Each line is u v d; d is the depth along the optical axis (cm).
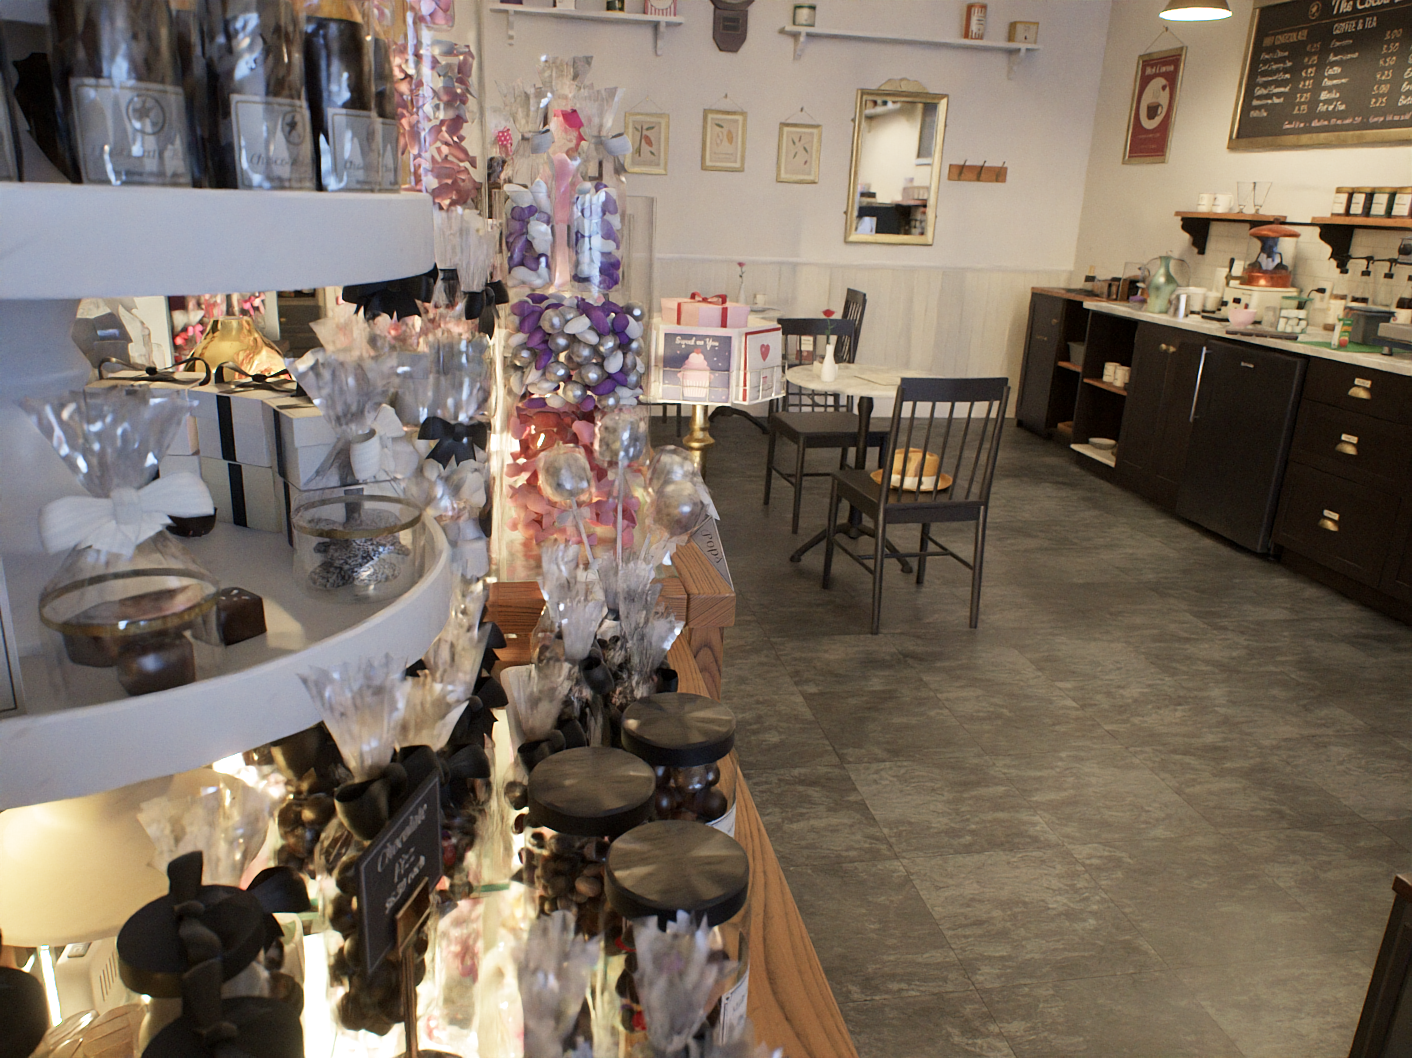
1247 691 323.5
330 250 42.6
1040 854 237.2
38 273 34.6
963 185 674.7
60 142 57.5
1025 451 629.6
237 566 62.4
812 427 451.9
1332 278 484.2
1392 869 237.4
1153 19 614.6
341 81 45.7
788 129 643.8
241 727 46.0
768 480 491.8
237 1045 31.9
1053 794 261.8
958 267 689.3
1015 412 696.1
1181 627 371.4
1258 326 486.1
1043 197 686.7
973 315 703.4
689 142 636.2
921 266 684.6
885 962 201.4
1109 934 211.9
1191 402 491.7
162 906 38.5
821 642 345.4
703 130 633.9
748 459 581.1
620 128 626.7
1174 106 594.0
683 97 627.7
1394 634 373.6
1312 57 492.9
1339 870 236.2
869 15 632.3
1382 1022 160.2
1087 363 585.2
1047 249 698.2
